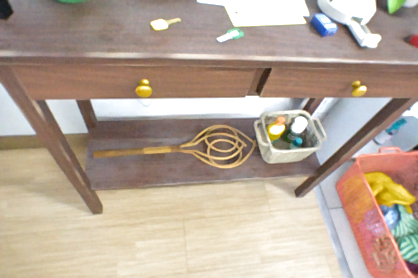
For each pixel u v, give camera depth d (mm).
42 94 459
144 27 444
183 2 498
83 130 1111
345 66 488
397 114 699
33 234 973
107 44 411
